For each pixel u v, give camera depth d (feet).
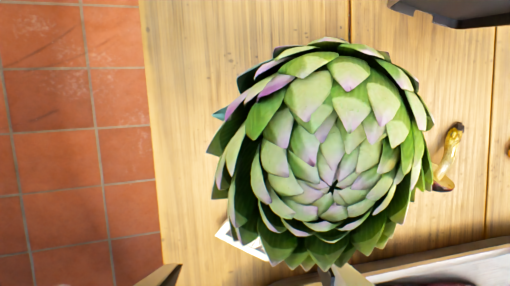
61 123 2.415
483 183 0.843
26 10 2.264
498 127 0.835
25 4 2.258
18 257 2.438
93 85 2.449
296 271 0.704
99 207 2.568
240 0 0.596
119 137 2.549
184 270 0.627
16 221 2.405
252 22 0.608
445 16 0.727
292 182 0.267
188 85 0.586
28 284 2.482
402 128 0.297
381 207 0.305
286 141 0.266
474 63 0.784
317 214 0.278
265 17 0.614
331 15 0.655
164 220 0.603
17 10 2.248
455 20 0.737
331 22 0.657
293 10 0.629
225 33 0.595
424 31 0.728
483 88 0.803
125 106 2.535
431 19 0.730
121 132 2.549
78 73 2.409
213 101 0.604
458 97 0.782
